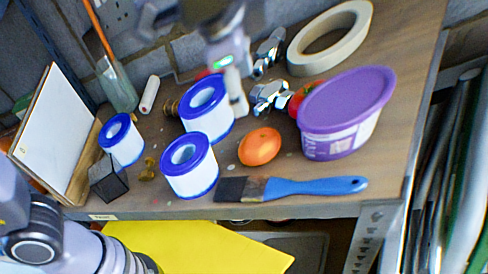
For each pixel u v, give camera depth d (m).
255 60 0.605
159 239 0.741
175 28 0.692
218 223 1.018
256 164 0.515
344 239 0.788
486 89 0.480
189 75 0.749
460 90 0.566
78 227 0.506
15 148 0.644
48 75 0.695
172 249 0.704
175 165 0.536
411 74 0.455
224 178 0.562
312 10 0.602
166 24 0.289
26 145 0.665
